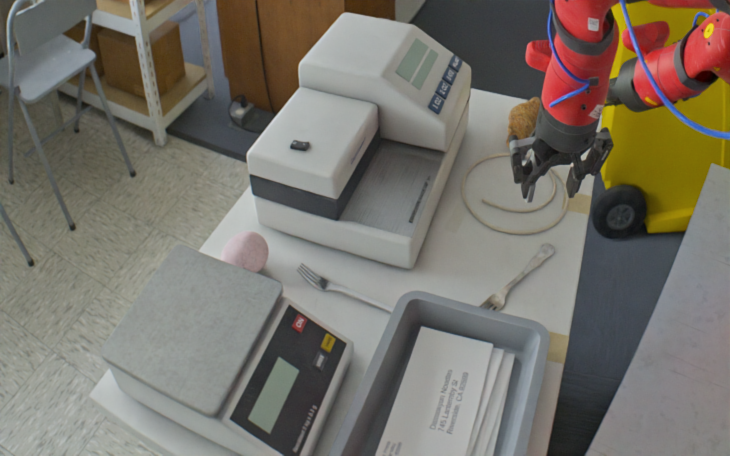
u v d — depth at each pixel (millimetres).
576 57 652
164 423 630
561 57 669
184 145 2354
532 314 868
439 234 1001
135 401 646
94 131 2335
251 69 2560
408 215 943
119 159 2216
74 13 1796
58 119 2268
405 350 793
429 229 1009
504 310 873
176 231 1950
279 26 2442
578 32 627
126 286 1697
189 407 584
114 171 2151
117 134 2096
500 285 915
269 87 2565
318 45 1111
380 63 1074
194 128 2457
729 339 886
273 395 652
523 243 994
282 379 675
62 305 1555
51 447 1148
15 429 1157
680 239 2112
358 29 1172
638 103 916
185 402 585
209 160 2298
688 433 741
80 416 1252
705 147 2014
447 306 818
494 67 3075
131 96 2382
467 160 1171
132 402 643
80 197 1989
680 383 819
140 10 2118
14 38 2636
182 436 622
